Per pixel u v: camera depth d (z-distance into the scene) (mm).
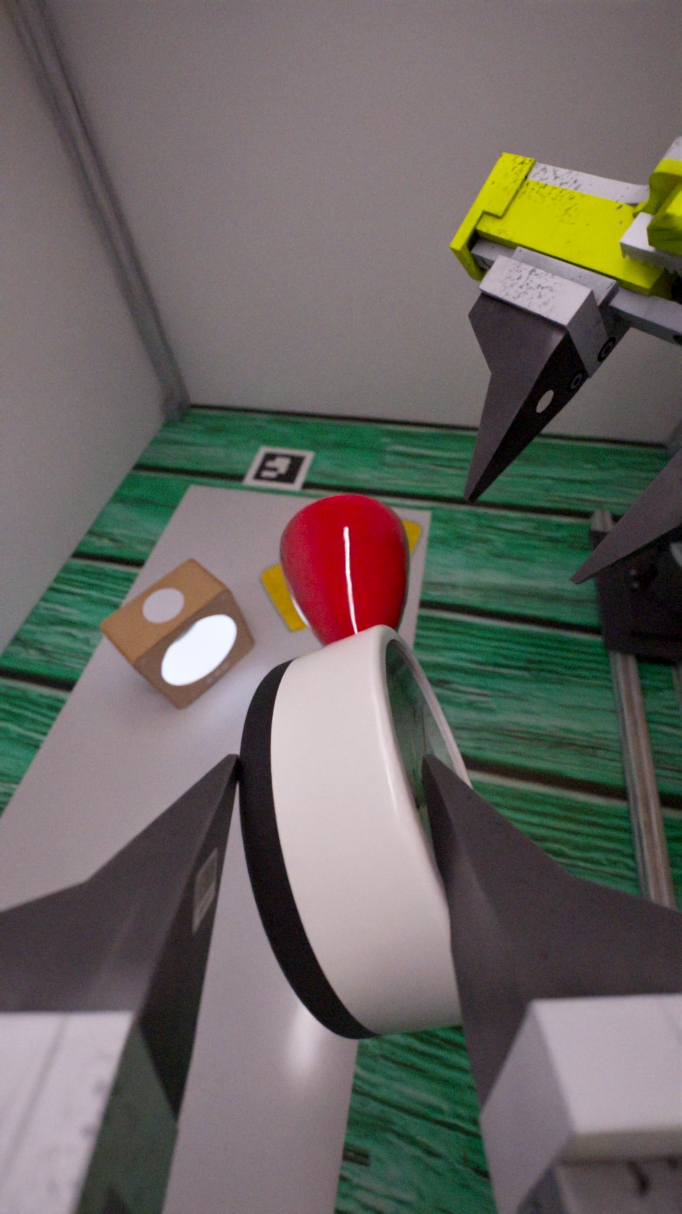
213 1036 347
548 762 454
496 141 477
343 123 489
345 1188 302
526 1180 54
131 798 450
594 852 408
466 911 79
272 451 756
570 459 712
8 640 562
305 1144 312
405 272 598
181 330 731
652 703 483
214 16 442
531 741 467
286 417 810
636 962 60
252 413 822
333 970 95
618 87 428
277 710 120
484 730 476
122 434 714
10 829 438
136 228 618
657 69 414
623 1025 52
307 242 592
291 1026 348
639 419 700
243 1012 354
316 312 665
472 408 743
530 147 475
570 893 71
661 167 109
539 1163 51
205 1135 317
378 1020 99
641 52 407
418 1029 104
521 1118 56
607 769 448
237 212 579
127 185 577
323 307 657
